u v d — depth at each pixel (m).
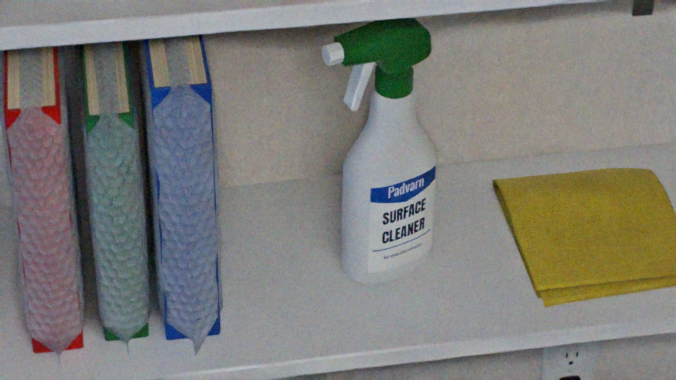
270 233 1.526
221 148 1.560
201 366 1.377
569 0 1.230
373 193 1.407
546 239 1.512
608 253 1.498
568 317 1.439
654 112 1.638
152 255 1.496
